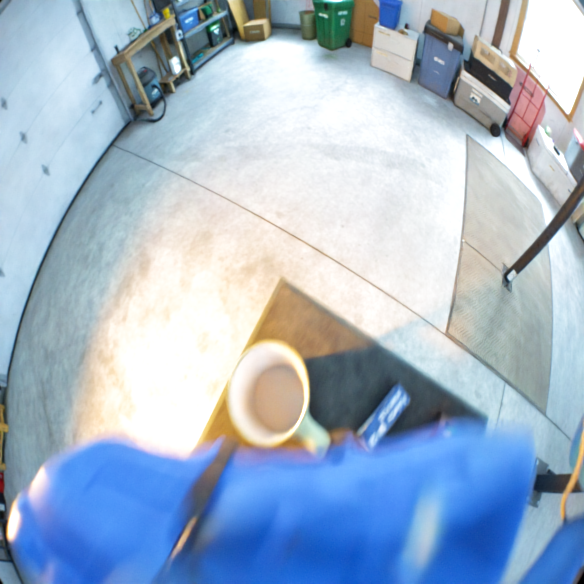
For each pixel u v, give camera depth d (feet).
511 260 3.957
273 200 5.021
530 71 3.300
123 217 5.543
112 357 4.161
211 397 3.772
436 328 3.783
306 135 5.697
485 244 4.171
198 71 8.355
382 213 4.669
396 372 1.191
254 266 4.522
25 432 3.431
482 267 4.001
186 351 4.082
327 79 6.767
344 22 6.818
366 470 0.252
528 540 1.573
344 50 7.753
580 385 2.344
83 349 4.293
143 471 0.215
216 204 5.169
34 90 2.737
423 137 5.474
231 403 0.845
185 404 3.755
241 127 6.118
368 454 0.296
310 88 6.590
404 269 4.208
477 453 0.196
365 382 1.195
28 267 5.037
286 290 1.414
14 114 2.267
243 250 4.667
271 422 1.163
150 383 3.921
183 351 4.087
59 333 4.542
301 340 1.307
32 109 3.033
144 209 5.491
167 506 0.176
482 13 3.484
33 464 3.067
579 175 2.829
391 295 4.068
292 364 1.113
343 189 4.960
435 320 3.815
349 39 7.524
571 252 3.712
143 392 3.868
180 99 7.498
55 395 3.904
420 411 1.100
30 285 5.293
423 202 4.696
